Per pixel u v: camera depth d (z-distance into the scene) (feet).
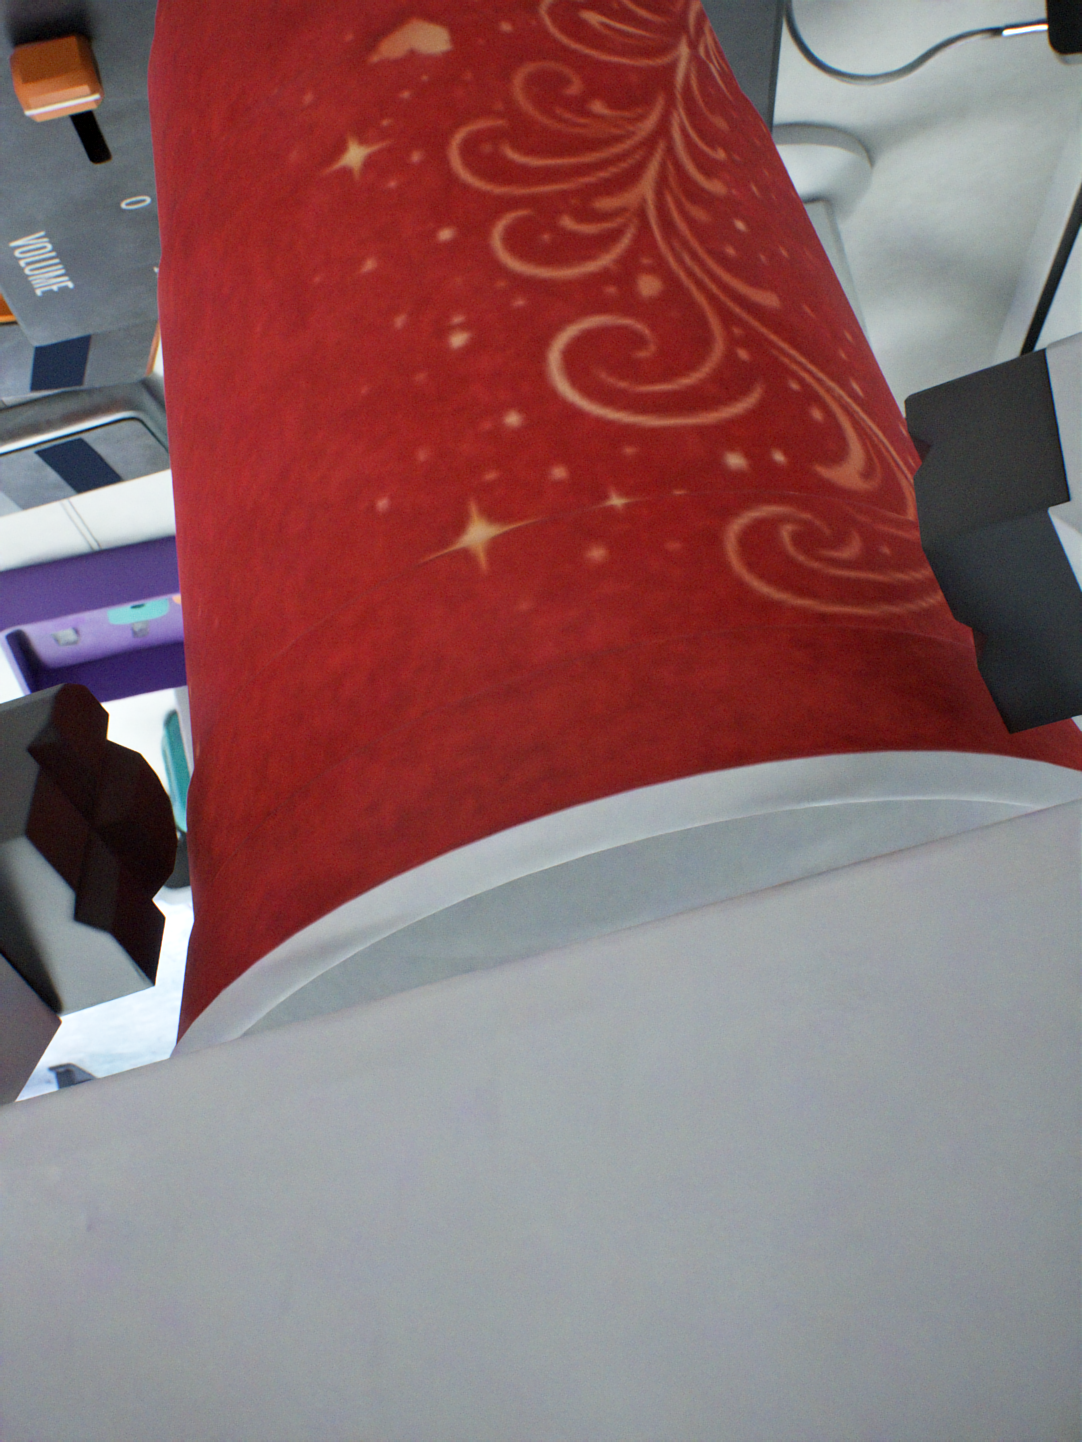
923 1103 0.399
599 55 0.691
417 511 0.608
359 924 0.544
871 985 0.418
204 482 0.673
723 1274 0.395
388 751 0.572
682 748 0.545
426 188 0.659
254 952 0.573
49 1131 0.482
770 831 0.773
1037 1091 0.392
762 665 0.563
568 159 0.662
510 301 0.634
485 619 0.581
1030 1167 0.384
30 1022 0.630
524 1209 0.420
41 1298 0.454
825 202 2.578
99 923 0.617
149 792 0.656
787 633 0.572
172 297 0.720
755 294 0.654
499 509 0.600
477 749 0.559
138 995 22.973
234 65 0.721
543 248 0.643
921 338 3.123
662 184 0.665
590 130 0.670
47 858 0.601
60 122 1.814
